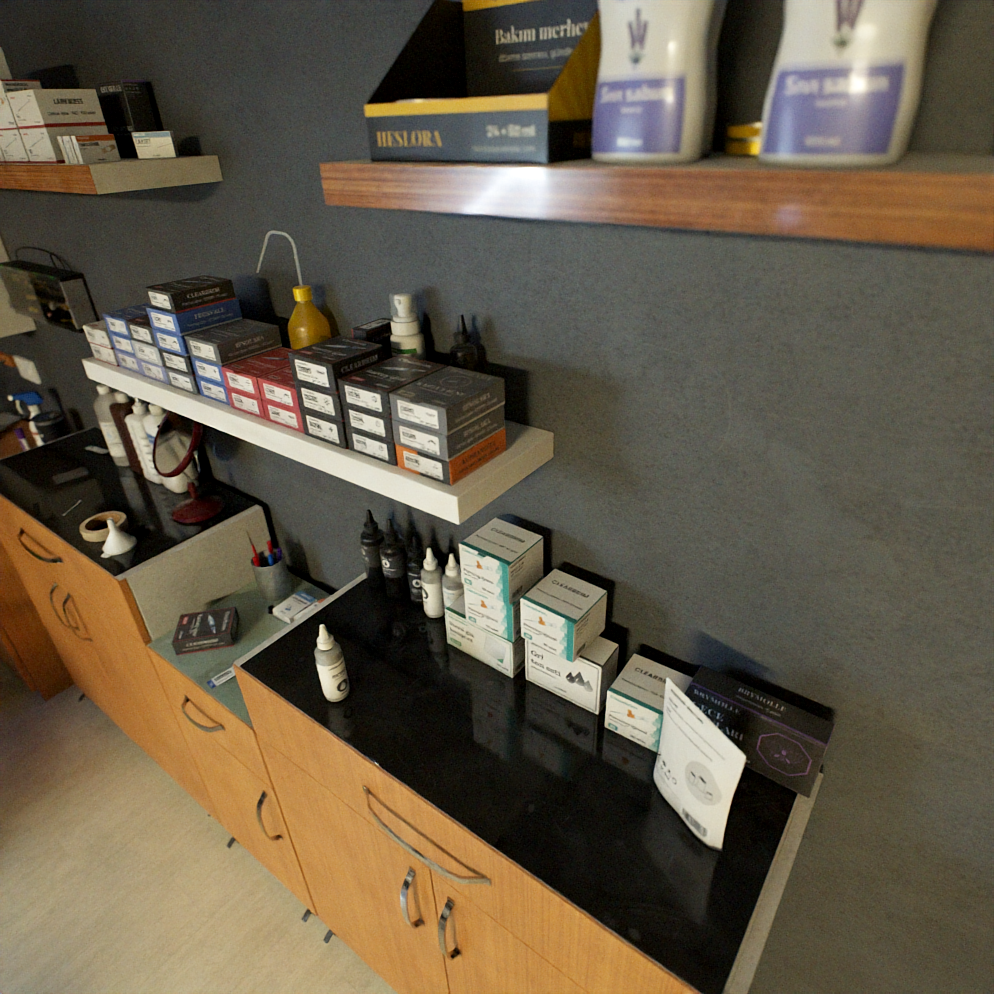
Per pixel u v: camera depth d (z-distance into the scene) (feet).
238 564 5.325
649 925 2.488
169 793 6.548
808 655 2.916
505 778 3.067
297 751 3.765
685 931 2.466
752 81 2.104
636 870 2.673
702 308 2.527
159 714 5.552
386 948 4.451
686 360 2.660
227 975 5.117
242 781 4.829
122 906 5.598
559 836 2.811
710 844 2.734
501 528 3.510
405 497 2.936
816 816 3.298
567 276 2.822
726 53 2.114
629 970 2.514
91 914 5.546
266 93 3.425
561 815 2.895
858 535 2.543
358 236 3.473
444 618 4.064
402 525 4.393
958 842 2.864
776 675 3.070
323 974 5.106
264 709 3.795
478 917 3.205
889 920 3.304
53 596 6.119
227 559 5.223
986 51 1.750
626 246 2.604
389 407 2.829
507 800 2.967
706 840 2.737
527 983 3.197
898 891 3.187
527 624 3.330
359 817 3.616
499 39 2.416
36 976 5.141
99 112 3.778
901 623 2.591
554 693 3.509
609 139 1.808
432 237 3.175
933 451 2.255
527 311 3.028
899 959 3.378
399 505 4.313
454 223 3.060
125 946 5.319
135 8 3.758
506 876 2.809
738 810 2.888
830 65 1.436
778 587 2.859
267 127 3.530
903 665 2.663
